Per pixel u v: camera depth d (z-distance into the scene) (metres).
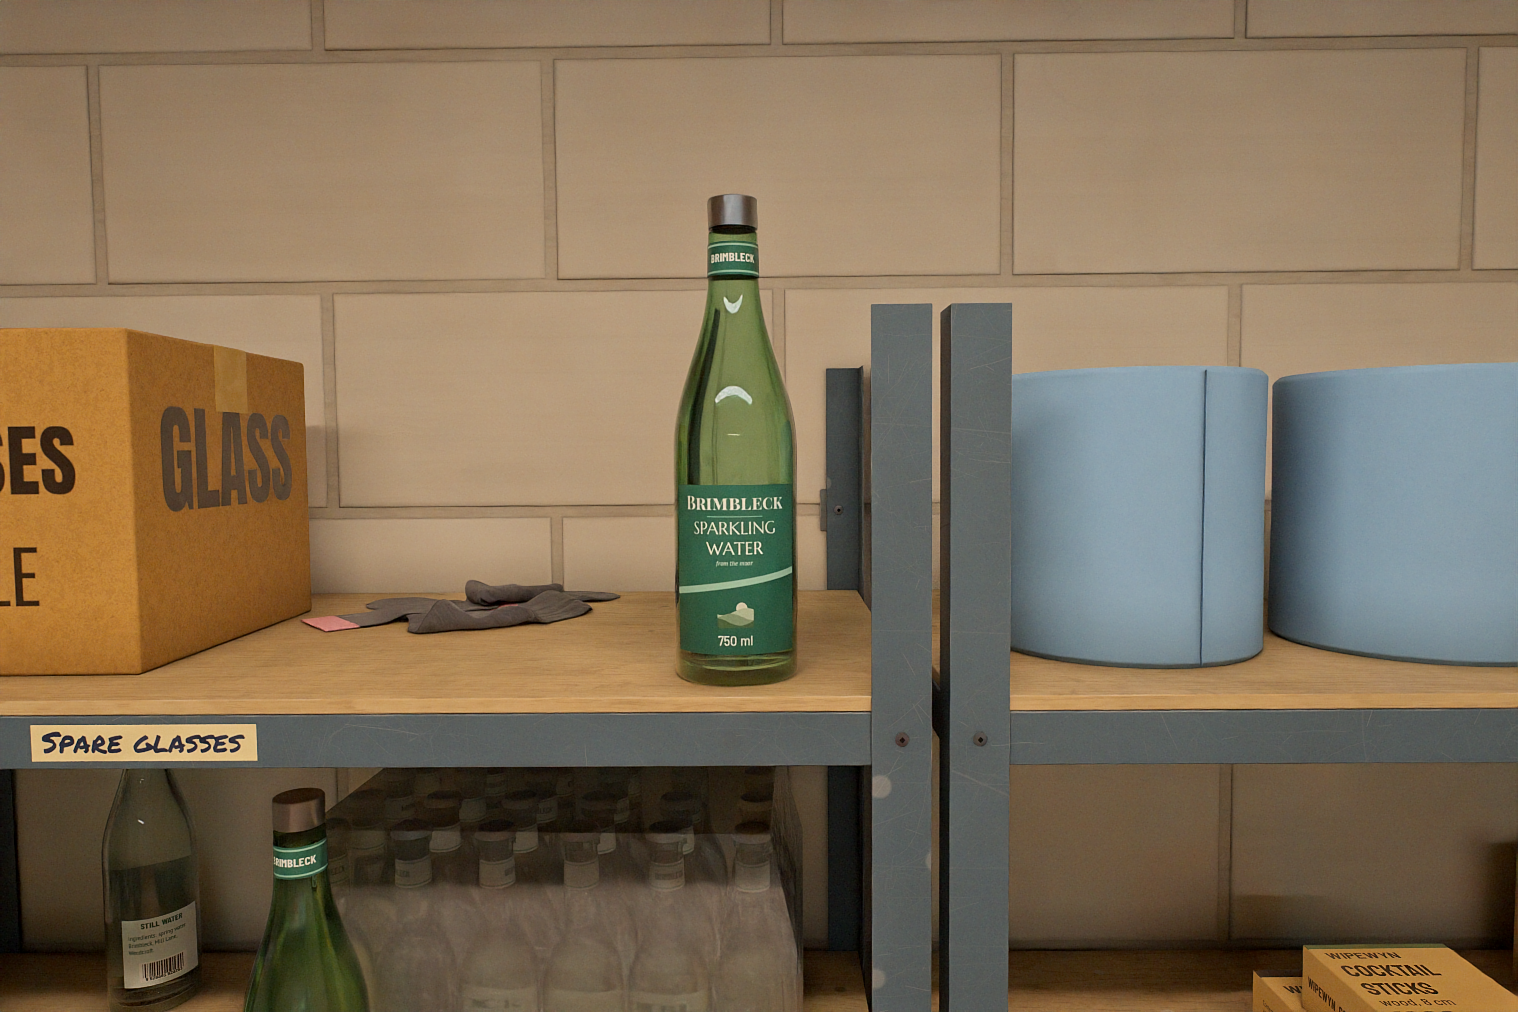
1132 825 0.991
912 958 0.559
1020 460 0.656
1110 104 0.951
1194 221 0.956
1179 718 0.551
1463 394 0.605
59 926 1.009
